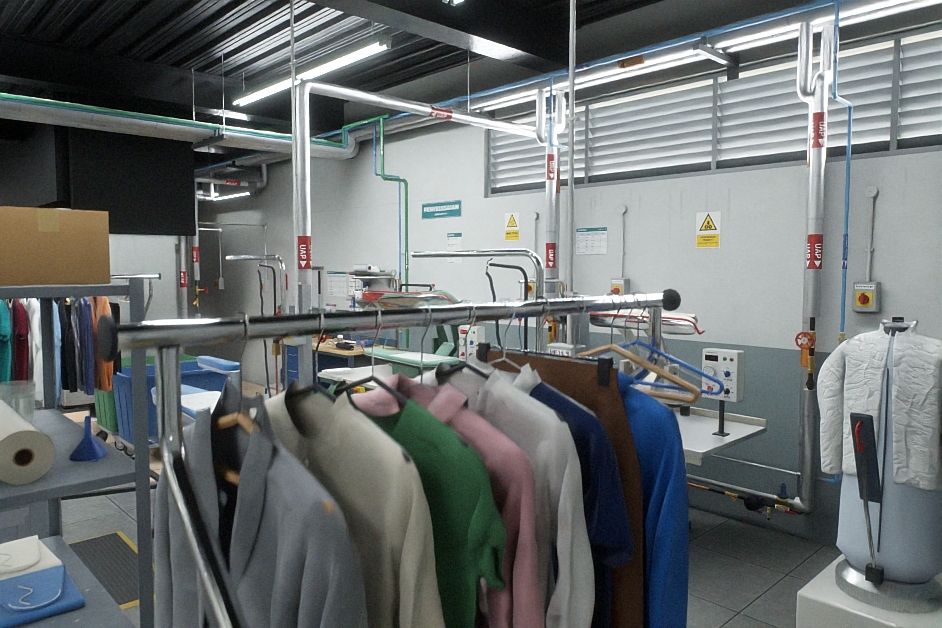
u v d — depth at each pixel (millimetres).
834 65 3615
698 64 4613
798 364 4219
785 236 4242
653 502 1165
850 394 2947
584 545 971
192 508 747
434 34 4496
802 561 3921
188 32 5546
